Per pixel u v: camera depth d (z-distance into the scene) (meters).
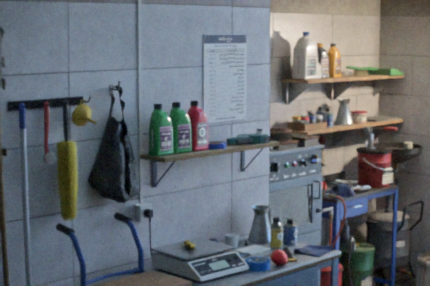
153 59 3.885
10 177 3.387
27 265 3.412
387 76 6.162
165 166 4.002
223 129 4.265
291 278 3.923
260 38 4.402
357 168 5.927
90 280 3.502
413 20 6.240
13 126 3.376
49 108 3.495
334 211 5.451
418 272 6.059
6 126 3.352
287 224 4.322
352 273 5.910
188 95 4.067
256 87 4.415
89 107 3.578
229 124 4.295
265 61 4.448
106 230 3.777
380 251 6.184
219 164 4.268
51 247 3.566
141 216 3.870
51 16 3.457
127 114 3.804
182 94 4.038
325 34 5.954
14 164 3.395
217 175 4.265
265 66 4.451
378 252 6.193
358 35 6.246
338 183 5.976
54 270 3.587
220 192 4.291
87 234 3.700
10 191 3.393
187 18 4.015
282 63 5.644
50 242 3.560
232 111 4.293
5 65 3.321
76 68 3.576
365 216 6.533
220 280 3.703
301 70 5.552
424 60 6.212
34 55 3.416
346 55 6.161
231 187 4.348
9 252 3.415
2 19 3.290
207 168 4.208
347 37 6.148
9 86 3.345
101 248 3.765
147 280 3.547
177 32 3.977
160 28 3.898
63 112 3.489
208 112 4.169
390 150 5.840
